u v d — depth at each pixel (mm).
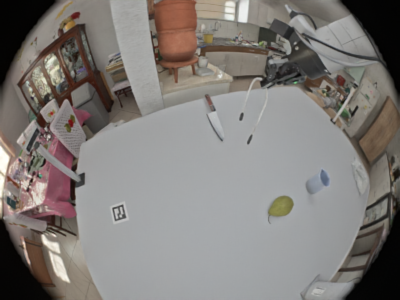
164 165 439
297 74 167
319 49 80
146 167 434
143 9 254
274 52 2054
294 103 694
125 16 248
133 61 448
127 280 206
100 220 312
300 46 107
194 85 718
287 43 2805
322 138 518
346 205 284
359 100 1075
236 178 410
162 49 537
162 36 471
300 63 126
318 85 2562
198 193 384
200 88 755
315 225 282
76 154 843
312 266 188
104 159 451
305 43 89
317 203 329
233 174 418
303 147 481
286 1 1013
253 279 218
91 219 308
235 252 278
